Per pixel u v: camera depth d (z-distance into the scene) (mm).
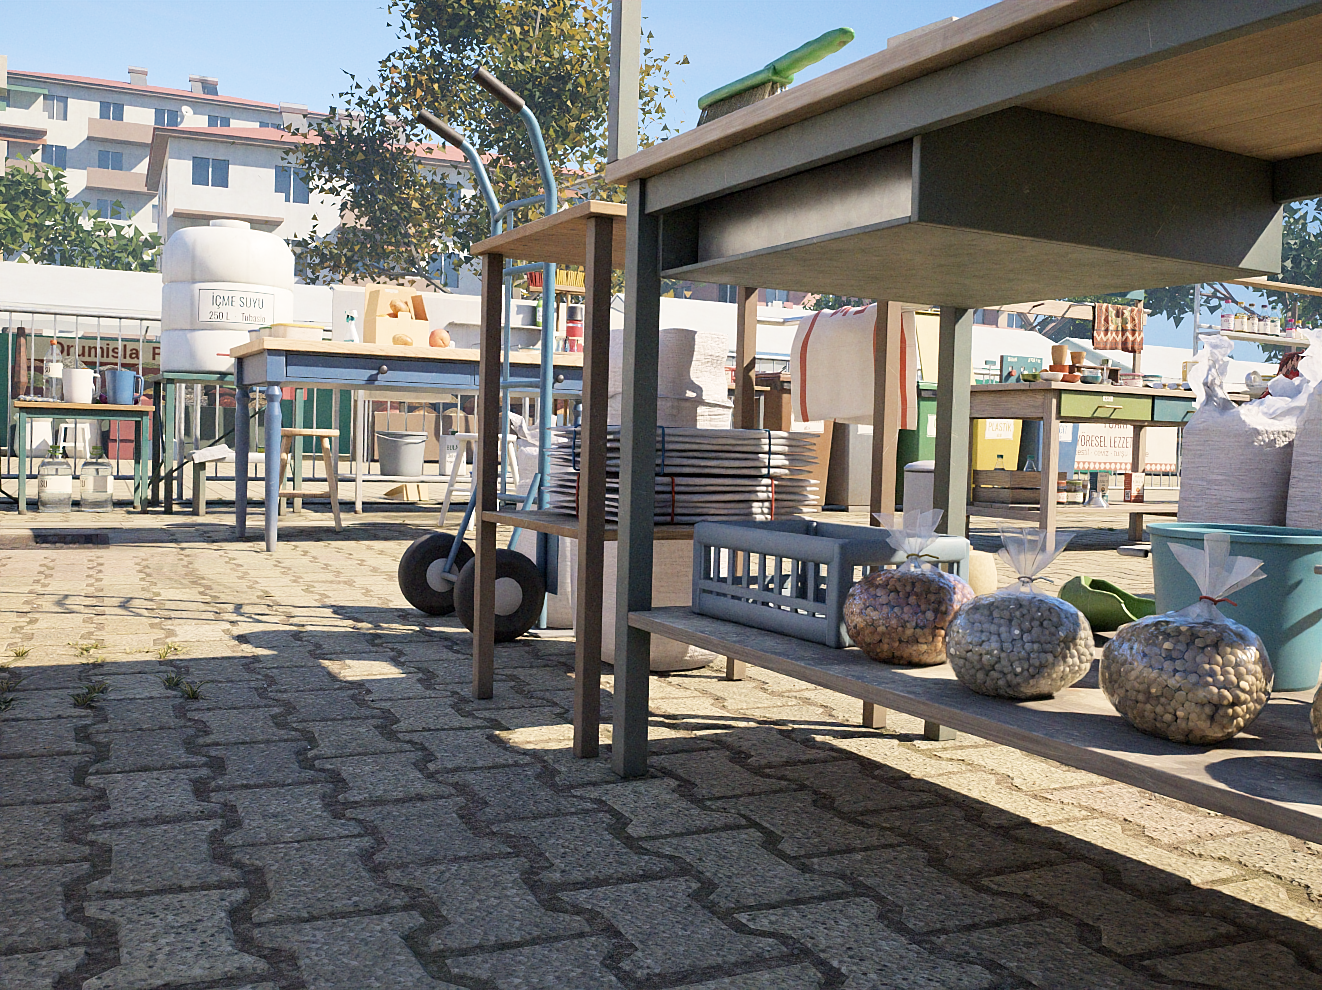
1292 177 1368
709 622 1543
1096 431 10900
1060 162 1235
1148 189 1295
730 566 1543
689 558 2356
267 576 3754
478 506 2089
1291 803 795
